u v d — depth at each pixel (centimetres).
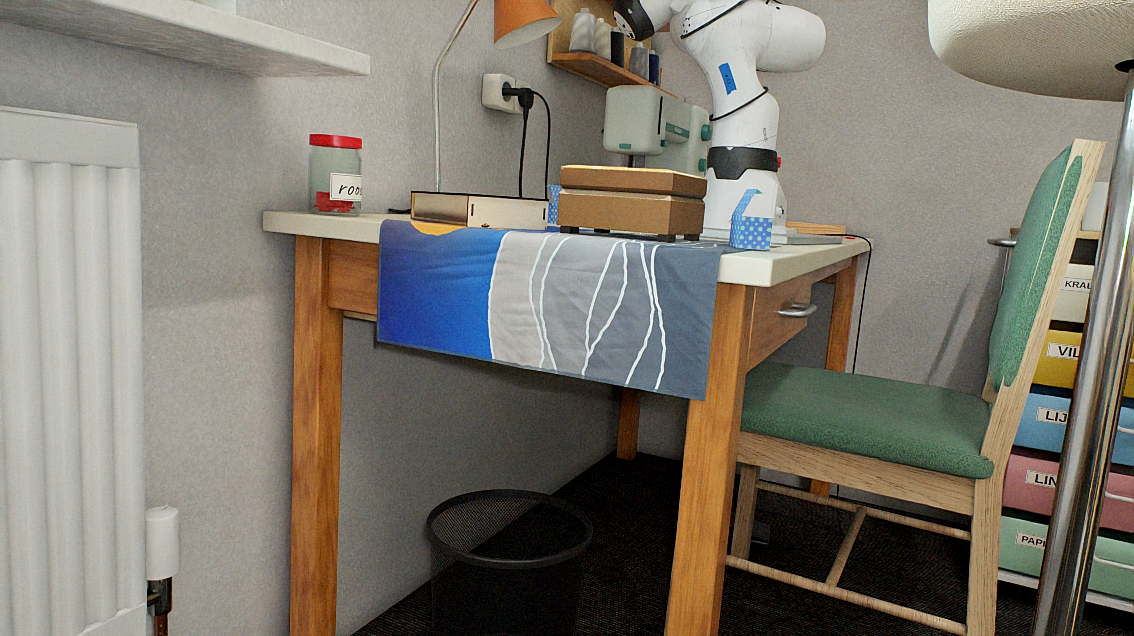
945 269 196.1
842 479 115.9
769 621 145.7
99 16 66.0
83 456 74.8
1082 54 43.6
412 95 127.9
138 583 81.6
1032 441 152.1
